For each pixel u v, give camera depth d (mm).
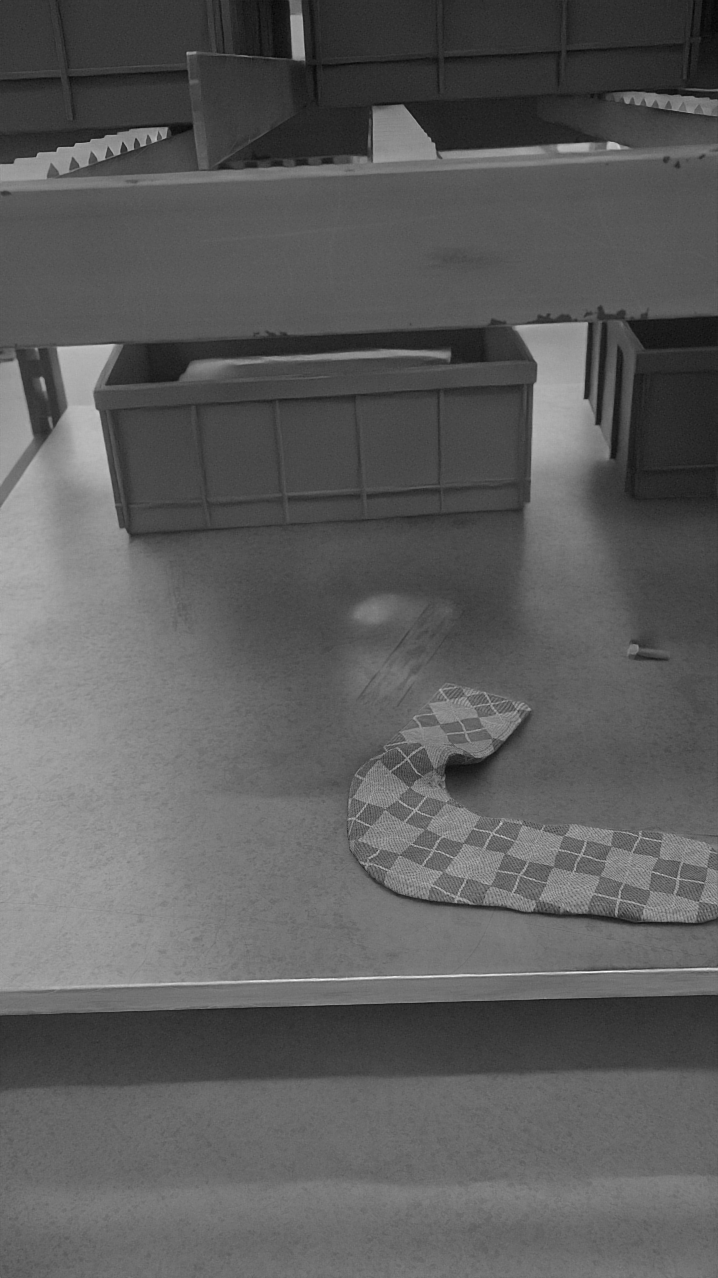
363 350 1264
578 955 611
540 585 971
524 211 402
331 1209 654
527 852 671
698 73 930
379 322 419
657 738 775
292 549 1055
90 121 708
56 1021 782
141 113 706
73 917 655
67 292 416
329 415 1047
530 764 757
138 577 1021
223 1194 666
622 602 938
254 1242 640
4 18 684
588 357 1323
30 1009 617
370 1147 687
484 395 1044
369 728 802
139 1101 723
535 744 776
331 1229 644
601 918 633
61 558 1062
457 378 1027
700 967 600
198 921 647
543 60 868
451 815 703
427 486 1081
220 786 753
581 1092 713
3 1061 755
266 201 401
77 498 1183
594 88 877
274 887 668
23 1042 768
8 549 1085
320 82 871
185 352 1296
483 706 804
